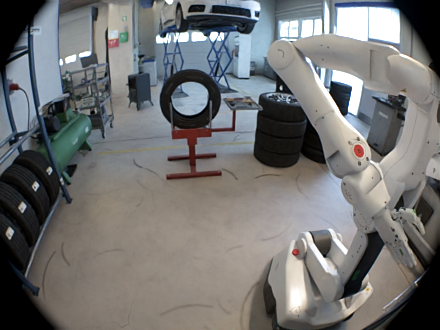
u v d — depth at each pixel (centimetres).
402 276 103.1
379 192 36.3
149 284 119.9
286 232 163.5
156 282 122.0
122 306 101.4
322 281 77.2
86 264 123.8
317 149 252.3
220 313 105.2
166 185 214.9
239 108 197.8
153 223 169.4
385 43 292.9
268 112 220.2
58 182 154.2
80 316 85.4
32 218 105.4
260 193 207.3
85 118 256.3
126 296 108.6
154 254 142.4
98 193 196.9
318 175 234.5
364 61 32.1
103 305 98.4
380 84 31.0
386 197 35.3
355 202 39.3
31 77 109.7
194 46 796.8
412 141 39.0
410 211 28.7
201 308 107.9
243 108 198.4
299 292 82.7
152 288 117.5
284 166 244.0
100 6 476.1
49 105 200.0
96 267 123.7
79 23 484.2
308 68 44.5
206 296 115.8
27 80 150.5
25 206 100.3
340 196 200.5
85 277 113.7
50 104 203.2
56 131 184.1
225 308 108.4
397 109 240.2
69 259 123.3
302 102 46.8
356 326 81.6
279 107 210.0
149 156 264.2
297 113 210.3
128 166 243.0
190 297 114.5
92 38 522.5
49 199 145.1
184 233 162.4
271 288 104.3
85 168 235.5
